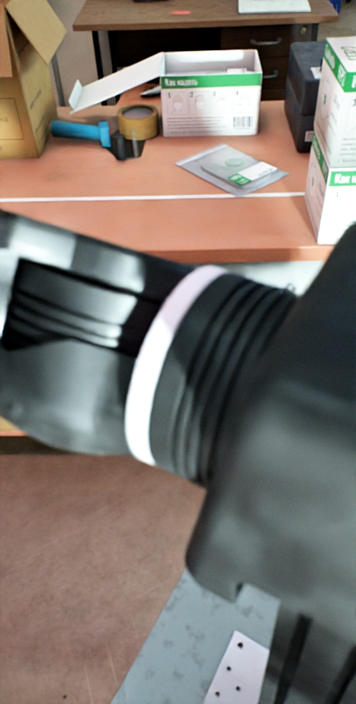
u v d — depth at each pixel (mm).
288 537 195
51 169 1236
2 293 227
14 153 1271
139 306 235
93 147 1312
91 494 1534
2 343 254
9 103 1193
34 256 227
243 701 754
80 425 237
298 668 351
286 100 1387
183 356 212
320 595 210
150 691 775
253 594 864
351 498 162
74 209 1104
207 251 989
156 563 1386
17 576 1377
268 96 2499
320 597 211
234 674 777
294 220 1045
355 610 203
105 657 1238
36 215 1092
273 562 213
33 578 1371
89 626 1286
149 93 2425
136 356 242
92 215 1085
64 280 232
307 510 178
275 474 174
